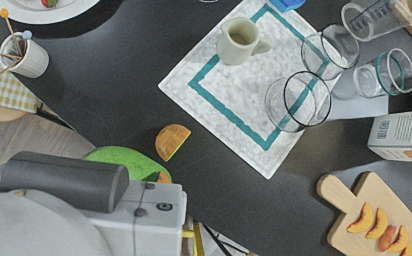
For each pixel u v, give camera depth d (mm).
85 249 61
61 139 1132
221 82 342
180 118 334
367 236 357
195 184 333
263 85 352
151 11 334
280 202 352
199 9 346
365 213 351
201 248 852
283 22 365
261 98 351
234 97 344
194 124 337
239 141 342
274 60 357
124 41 325
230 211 339
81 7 293
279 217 351
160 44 334
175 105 334
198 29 344
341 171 373
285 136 354
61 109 305
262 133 348
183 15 342
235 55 307
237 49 288
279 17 364
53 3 291
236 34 332
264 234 346
